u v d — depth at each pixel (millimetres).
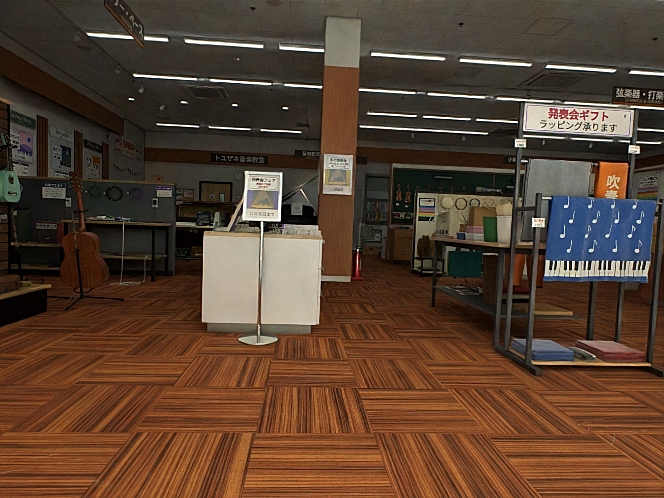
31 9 5925
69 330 2887
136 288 4729
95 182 5733
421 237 7611
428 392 2037
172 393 1907
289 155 14048
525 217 2650
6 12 6042
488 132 12039
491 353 2735
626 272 2429
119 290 4555
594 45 6353
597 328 3605
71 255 3656
